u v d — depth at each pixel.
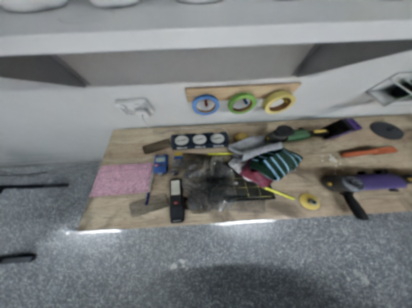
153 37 0.115
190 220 0.439
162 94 0.444
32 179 1.386
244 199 0.467
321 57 0.306
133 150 0.586
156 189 0.494
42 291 0.943
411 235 1.082
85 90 0.406
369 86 0.465
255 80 0.406
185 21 0.119
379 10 0.127
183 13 0.131
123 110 0.479
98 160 1.392
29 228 1.151
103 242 1.090
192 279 0.964
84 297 0.924
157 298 0.916
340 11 0.127
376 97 0.462
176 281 0.960
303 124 0.651
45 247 1.078
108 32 0.109
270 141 0.568
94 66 0.329
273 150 0.510
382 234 1.089
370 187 0.419
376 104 0.589
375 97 0.464
